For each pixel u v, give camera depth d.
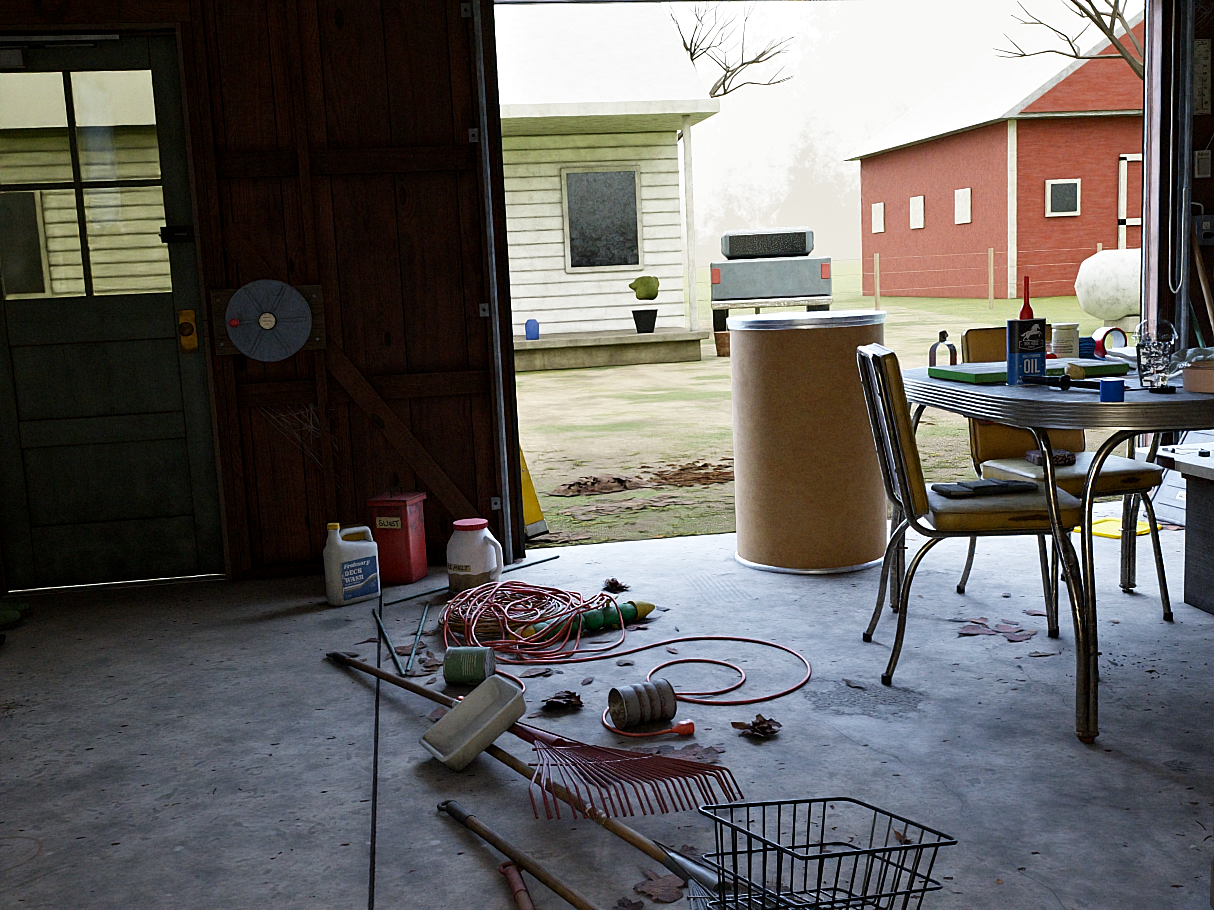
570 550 5.035
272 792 2.750
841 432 4.399
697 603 4.141
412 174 4.771
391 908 2.213
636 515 5.681
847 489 4.434
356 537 4.648
